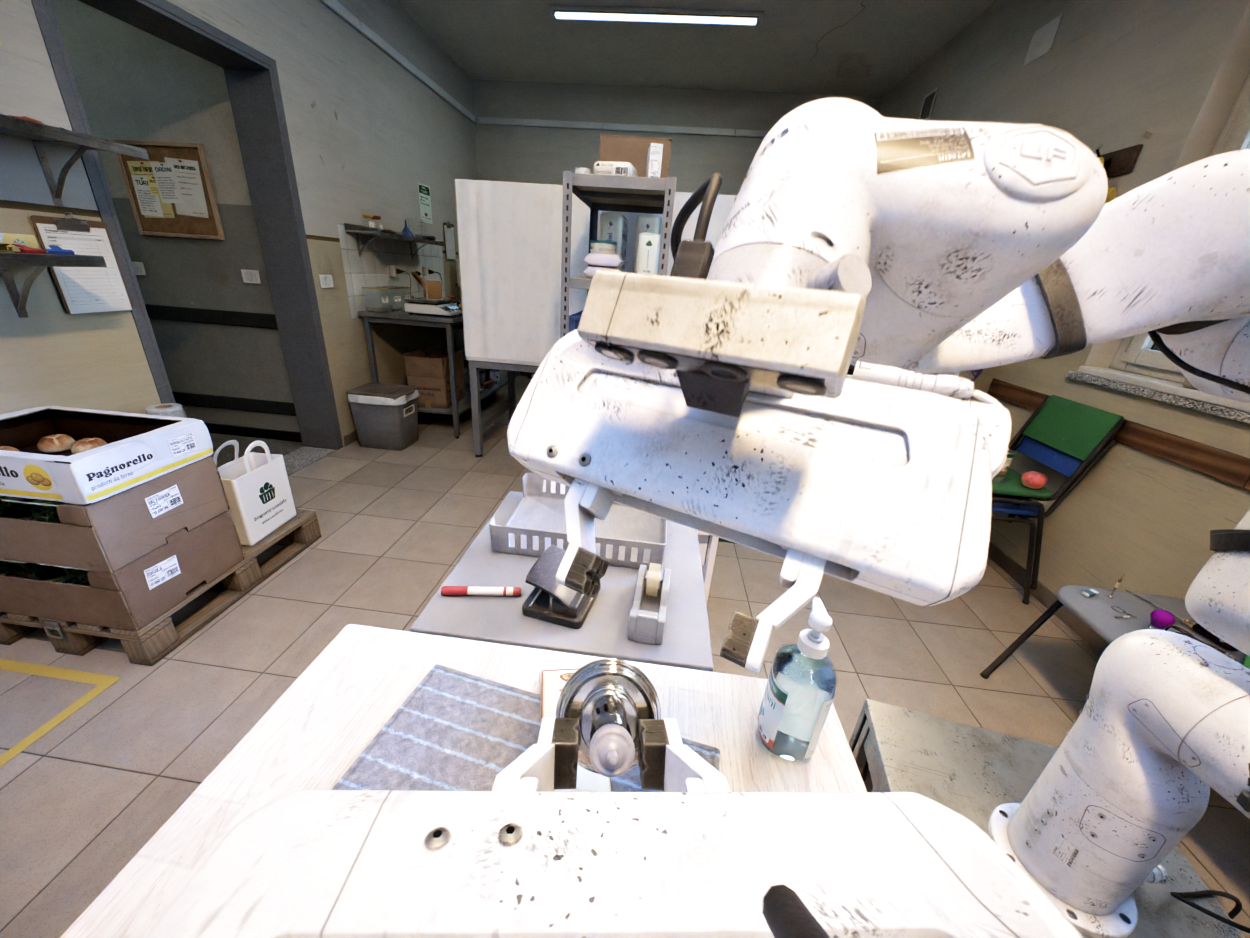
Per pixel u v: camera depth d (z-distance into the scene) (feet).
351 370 10.620
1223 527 4.776
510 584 2.670
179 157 8.572
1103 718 1.402
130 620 4.548
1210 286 0.756
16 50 4.758
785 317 0.437
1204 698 1.201
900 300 0.779
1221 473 4.803
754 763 1.702
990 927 0.317
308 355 9.603
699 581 2.816
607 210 7.994
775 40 11.362
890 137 0.668
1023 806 1.679
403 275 12.327
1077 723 1.514
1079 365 6.625
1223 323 1.124
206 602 5.697
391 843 0.368
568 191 5.853
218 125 8.335
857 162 0.671
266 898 0.322
